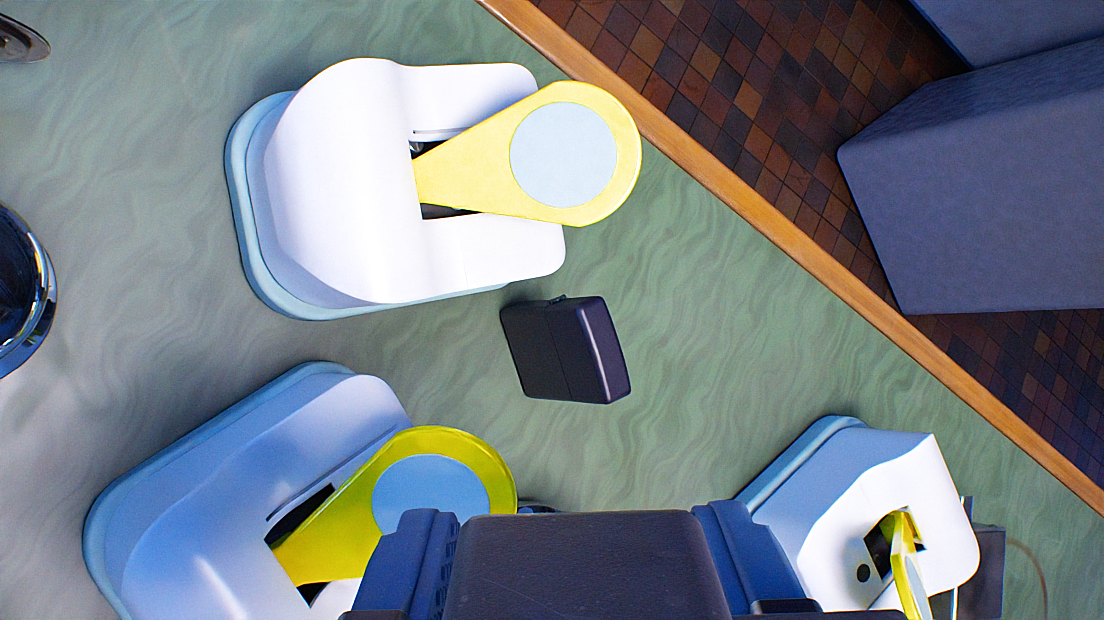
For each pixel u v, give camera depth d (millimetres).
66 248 287
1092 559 596
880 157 1649
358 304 288
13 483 277
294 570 268
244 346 316
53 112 286
